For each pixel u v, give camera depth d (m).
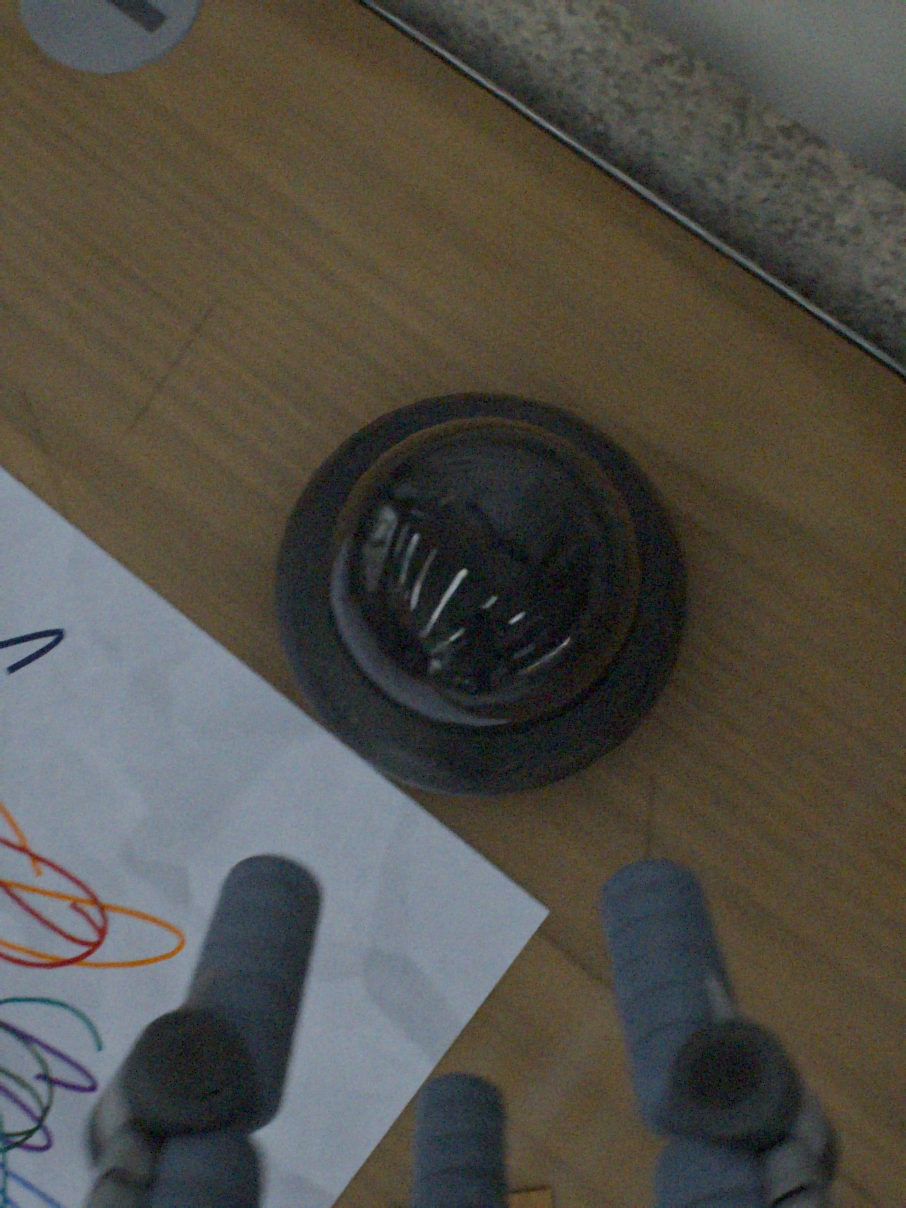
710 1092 0.117
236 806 0.289
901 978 0.281
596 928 0.283
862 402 0.314
